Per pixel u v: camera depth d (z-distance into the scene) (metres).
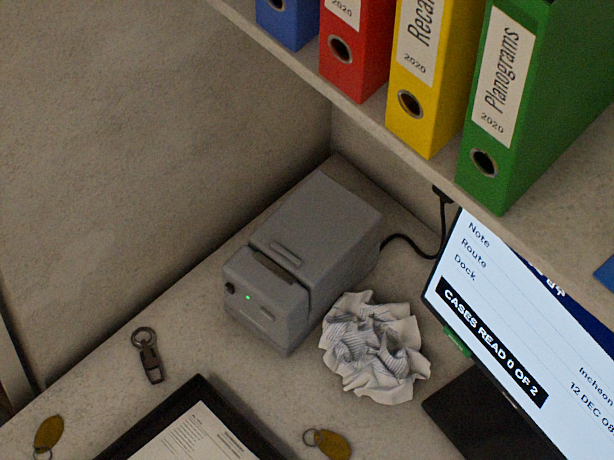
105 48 1.384
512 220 1.239
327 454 1.707
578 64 1.134
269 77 1.694
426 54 1.156
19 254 1.518
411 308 1.823
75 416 1.733
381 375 1.734
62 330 1.716
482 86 1.121
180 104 1.573
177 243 1.803
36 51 1.299
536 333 1.503
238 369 1.772
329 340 1.781
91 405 1.742
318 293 1.718
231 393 1.754
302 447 1.714
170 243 1.787
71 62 1.355
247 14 1.368
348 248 1.717
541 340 1.501
